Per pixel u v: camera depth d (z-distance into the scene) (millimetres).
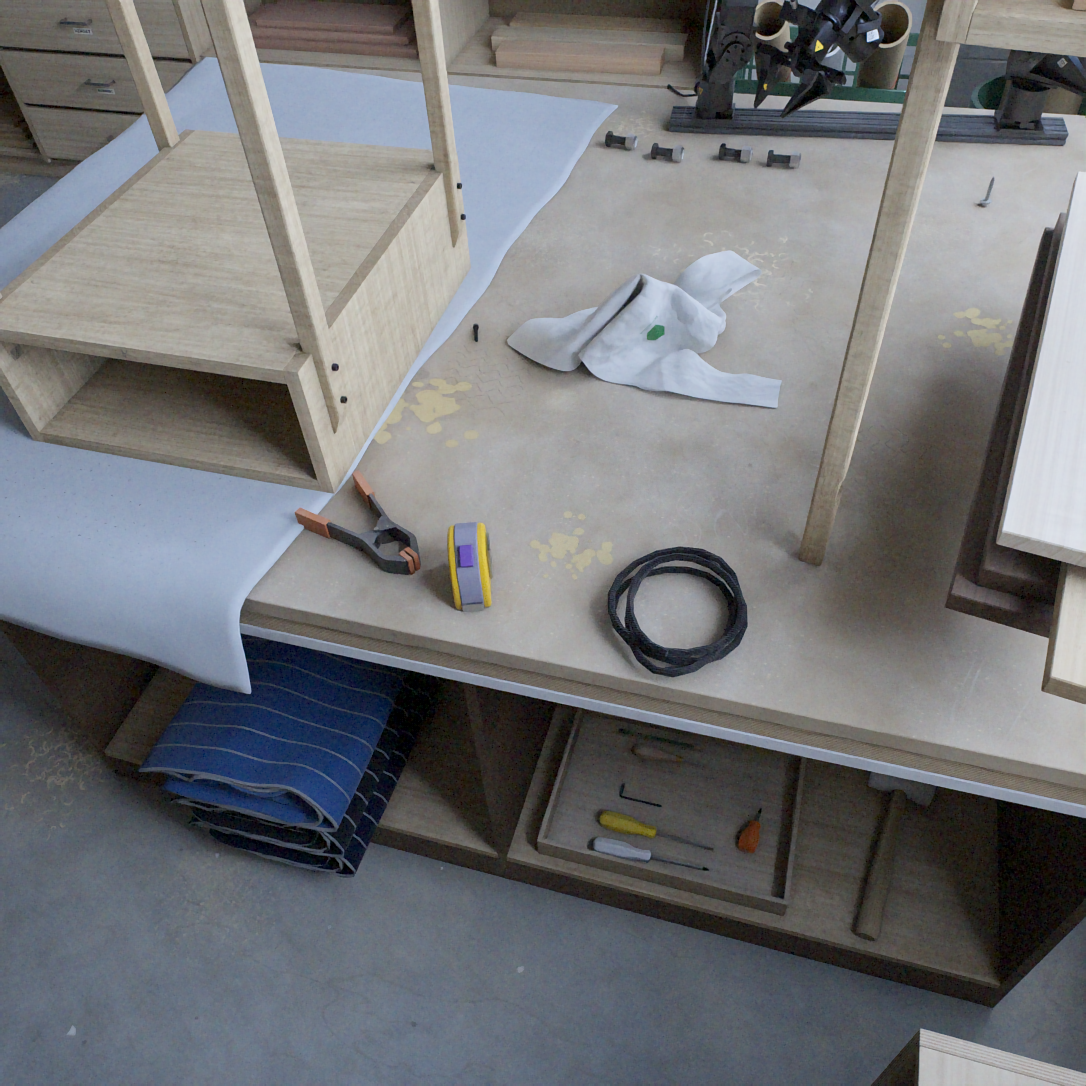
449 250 1311
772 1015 1545
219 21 752
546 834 1644
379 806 1667
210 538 1064
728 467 1102
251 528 1072
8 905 1741
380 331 1144
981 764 857
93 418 1193
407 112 1773
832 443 875
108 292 1093
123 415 1194
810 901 1564
